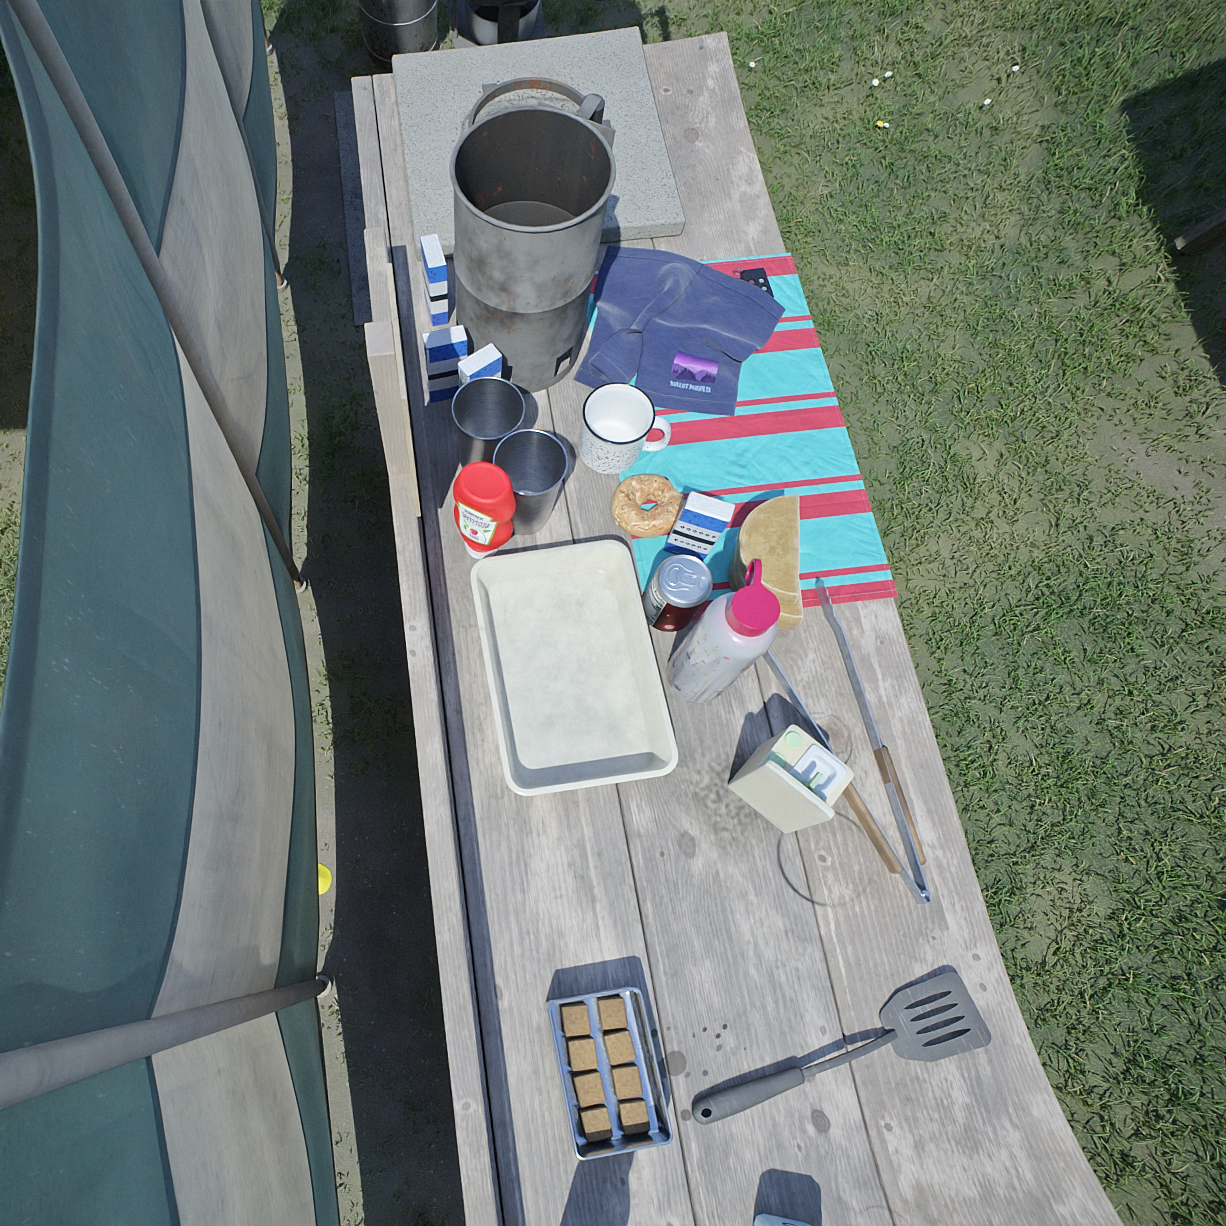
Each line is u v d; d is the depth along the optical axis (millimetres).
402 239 1196
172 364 958
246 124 1870
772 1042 855
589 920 896
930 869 909
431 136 1218
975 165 2327
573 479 1068
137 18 1008
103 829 659
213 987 947
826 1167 819
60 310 665
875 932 889
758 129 2402
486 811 934
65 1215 548
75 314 693
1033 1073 845
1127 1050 1637
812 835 922
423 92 1246
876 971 876
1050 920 1694
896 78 2429
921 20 2469
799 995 869
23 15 743
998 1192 815
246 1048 1052
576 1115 833
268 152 2059
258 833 1090
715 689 914
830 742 955
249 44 1855
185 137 1142
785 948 884
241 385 1438
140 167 972
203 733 878
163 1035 749
